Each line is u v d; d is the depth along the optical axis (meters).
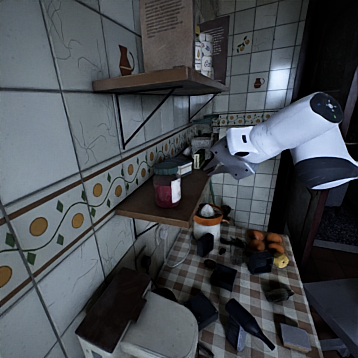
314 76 1.397
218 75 0.933
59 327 0.378
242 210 2.133
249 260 0.829
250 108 1.740
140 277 0.464
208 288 0.778
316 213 1.107
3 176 0.264
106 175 0.467
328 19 1.210
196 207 0.495
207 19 1.302
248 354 0.569
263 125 0.438
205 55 0.561
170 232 0.986
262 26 1.503
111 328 0.362
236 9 1.528
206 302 0.689
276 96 1.631
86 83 0.383
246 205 2.093
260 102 1.693
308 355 0.556
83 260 0.422
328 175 0.391
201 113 1.408
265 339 0.482
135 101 0.558
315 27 1.396
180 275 0.847
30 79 0.284
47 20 0.299
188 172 0.696
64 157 0.352
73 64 0.351
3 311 0.280
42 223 0.324
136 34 0.533
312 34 1.408
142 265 0.673
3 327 0.282
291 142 0.399
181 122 0.980
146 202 0.525
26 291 0.310
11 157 0.271
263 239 0.999
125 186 0.554
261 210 2.047
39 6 0.286
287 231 1.647
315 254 1.863
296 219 1.464
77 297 0.416
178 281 0.820
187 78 0.319
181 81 0.340
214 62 0.921
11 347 0.295
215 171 0.627
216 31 0.873
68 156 0.360
